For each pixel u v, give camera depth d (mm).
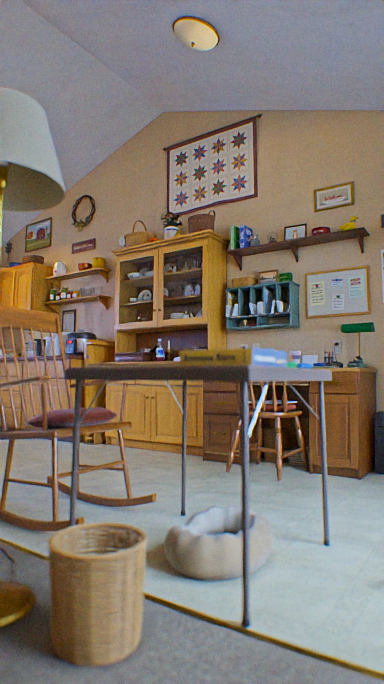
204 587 1413
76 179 5600
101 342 4796
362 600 1314
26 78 4042
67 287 5460
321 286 3742
